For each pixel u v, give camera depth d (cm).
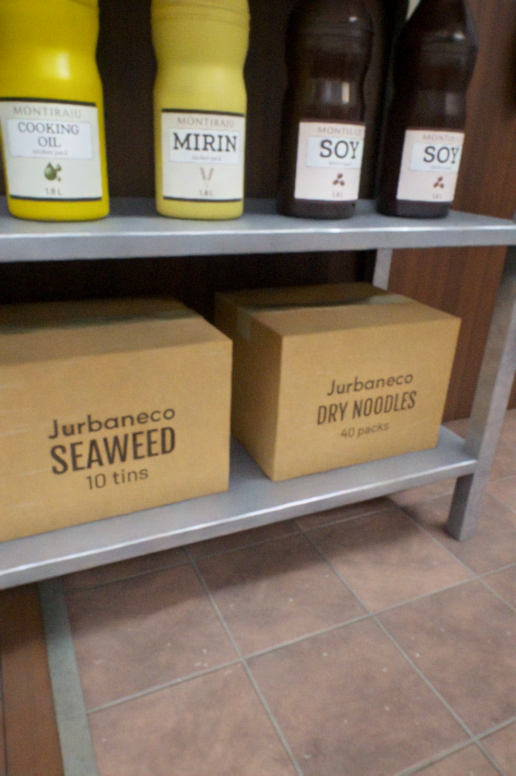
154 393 67.0
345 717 64.7
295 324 76.5
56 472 65.3
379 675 70.2
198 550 90.3
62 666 68.9
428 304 121.1
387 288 114.8
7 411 60.1
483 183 114.7
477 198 115.6
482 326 130.6
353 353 77.2
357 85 65.0
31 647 71.6
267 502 75.8
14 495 64.1
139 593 81.1
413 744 62.1
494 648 74.8
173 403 68.7
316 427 79.6
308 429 79.1
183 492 74.5
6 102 52.6
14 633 73.5
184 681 68.1
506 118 110.9
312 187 67.7
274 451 78.4
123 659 70.6
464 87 70.9
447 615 79.9
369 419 83.3
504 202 119.0
